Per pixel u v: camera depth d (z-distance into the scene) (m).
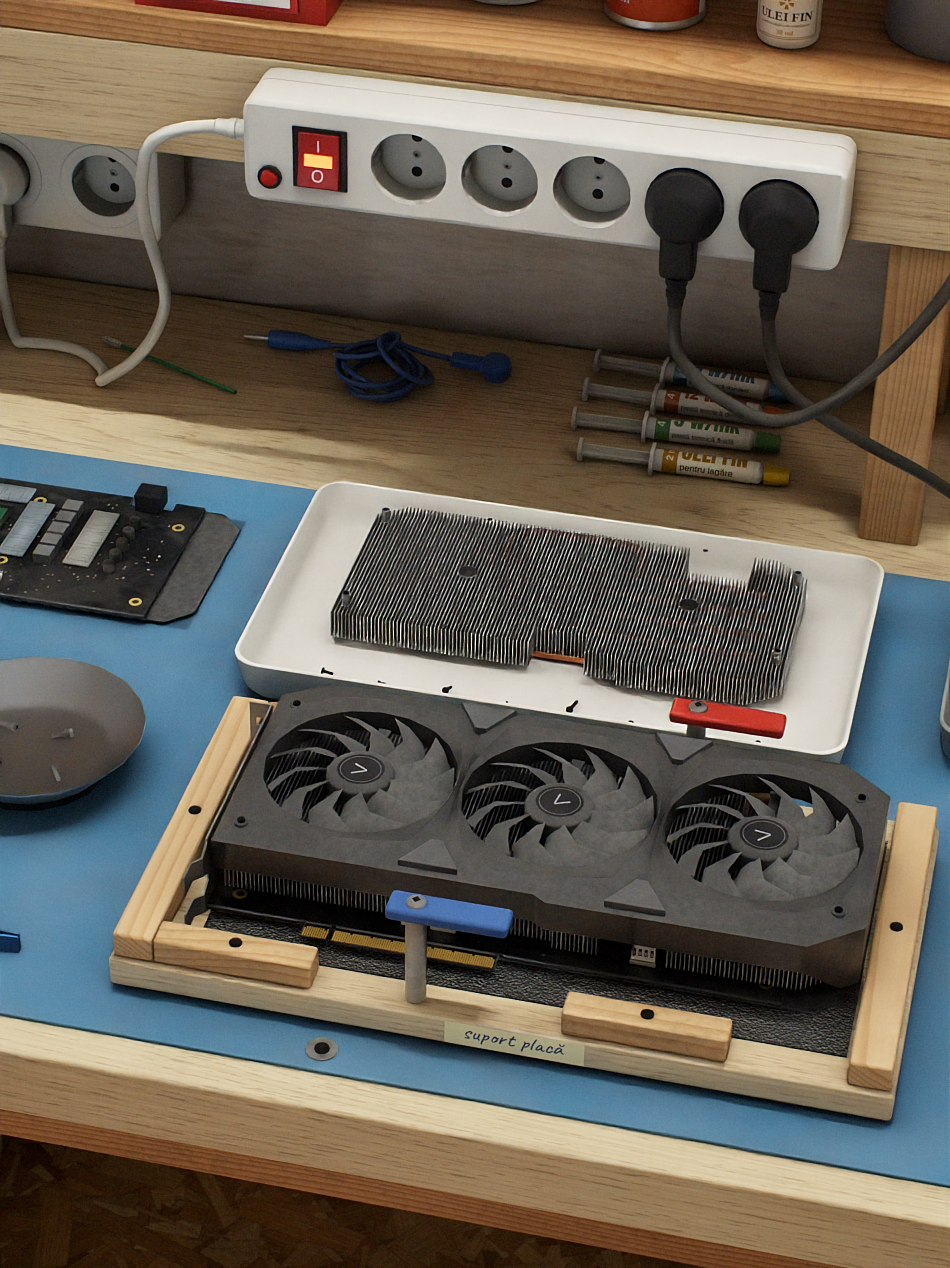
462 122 1.430
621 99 1.447
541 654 1.467
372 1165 1.230
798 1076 1.211
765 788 1.309
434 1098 1.225
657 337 1.718
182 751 1.408
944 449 1.646
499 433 1.651
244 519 1.572
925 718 1.440
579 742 1.320
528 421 1.662
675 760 1.309
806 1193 1.185
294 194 1.471
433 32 1.465
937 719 1.440
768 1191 1.186
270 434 1.646
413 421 1.660
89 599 1.498
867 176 1.439
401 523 1.534
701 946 1.227
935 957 1.299
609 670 1.454
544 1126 1.213
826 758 1.379
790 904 1.232
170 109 1.508
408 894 1.219
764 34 1.456
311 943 1.270
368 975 1.256
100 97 1.514
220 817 1.281
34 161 1.693
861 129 1.426
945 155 1.423
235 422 1.656
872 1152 1.202
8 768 1.383
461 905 1.214
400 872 1.248
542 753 1.324
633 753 1.313
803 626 1.497
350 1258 2.077
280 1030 1.253
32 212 1.713
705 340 1.711
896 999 1.231
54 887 1.326
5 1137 2.156
